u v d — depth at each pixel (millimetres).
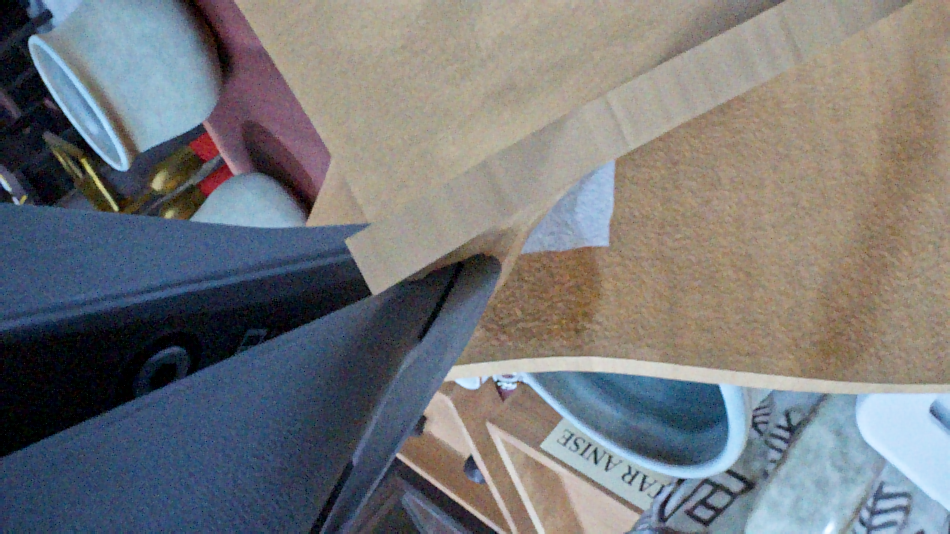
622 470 399
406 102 148
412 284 88
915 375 126
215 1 450
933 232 135
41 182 2985
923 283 132
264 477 55
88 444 51
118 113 441
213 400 59
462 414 487
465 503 603
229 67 496
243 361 65
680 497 244
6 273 61
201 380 61
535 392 456
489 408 501
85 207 735
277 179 561
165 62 445
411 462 649
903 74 147
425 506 761
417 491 750
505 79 142
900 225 137
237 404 60
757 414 256
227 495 53
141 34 439
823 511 188
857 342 130
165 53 444
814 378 127
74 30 438
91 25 437
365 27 159
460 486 615
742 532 202
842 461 189
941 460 179
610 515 481
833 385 128
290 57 160
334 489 58
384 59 154
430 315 83
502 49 146
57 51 426
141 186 764
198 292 71
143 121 453
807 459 192
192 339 73
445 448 647
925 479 180
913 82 146
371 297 82
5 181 3308
